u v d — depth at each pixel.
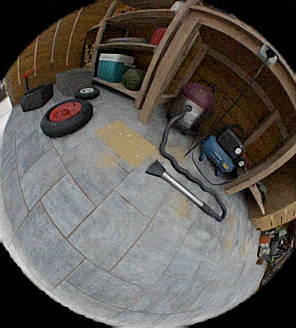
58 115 0.373
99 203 0.310
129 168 0.436
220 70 0.441
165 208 0.391
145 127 0.640
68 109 0.394
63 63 0.477
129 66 0.687
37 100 0.305
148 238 0.297
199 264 0.255
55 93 0.541
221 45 0.180
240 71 0.302
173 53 0.259
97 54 0.541
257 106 0.406
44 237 0.124
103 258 0.195
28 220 0.110
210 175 0.627
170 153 0.587
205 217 0.427
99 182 0.352
